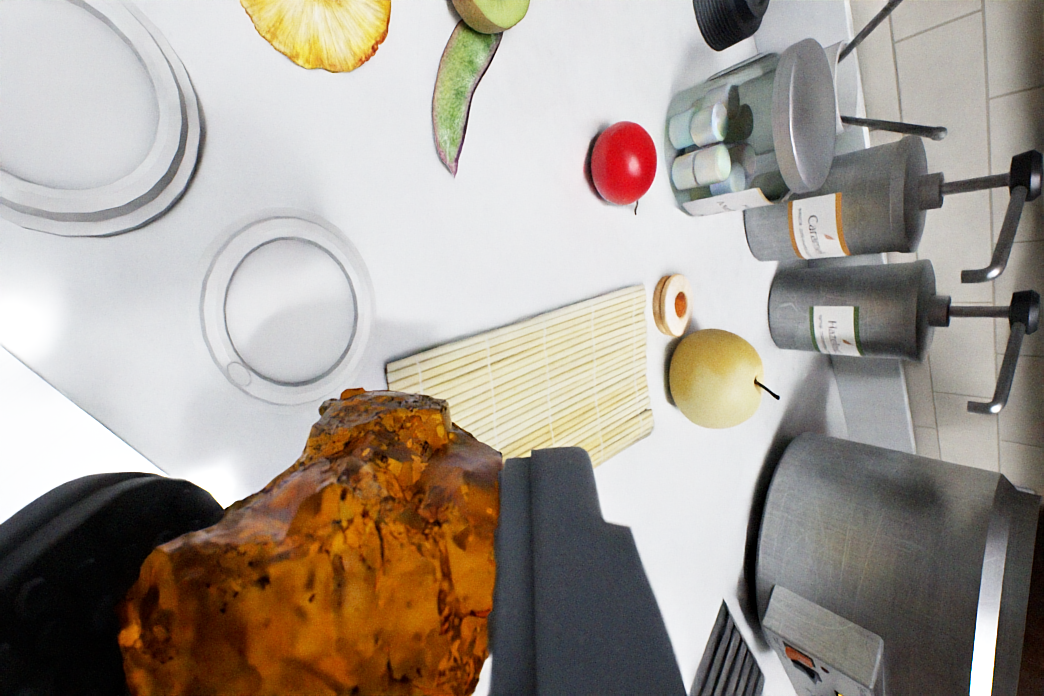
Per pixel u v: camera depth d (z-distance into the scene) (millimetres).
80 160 166
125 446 261
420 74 259
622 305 363
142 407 189
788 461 548
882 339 467
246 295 200
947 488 442
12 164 155
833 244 448
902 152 392
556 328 321
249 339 202
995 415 604
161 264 190
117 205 169
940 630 395
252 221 202
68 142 164
